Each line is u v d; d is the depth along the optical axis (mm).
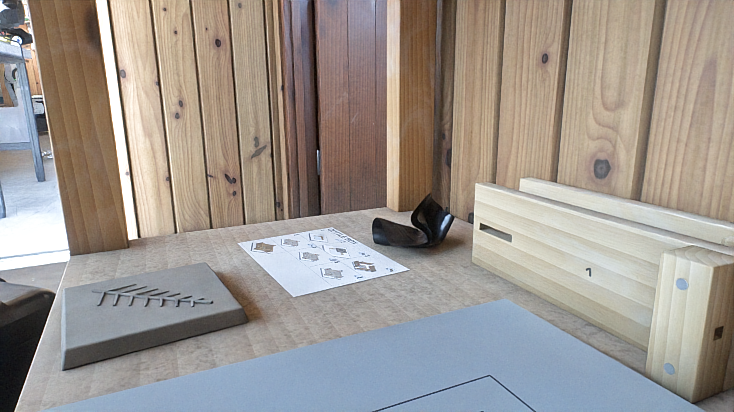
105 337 404
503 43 703
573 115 598
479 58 746
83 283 556
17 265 1471
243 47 1672
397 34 782
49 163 3400
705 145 464
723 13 439
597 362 357
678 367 343
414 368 351
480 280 552
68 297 481
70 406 315
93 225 650
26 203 2244
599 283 437
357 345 383
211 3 1602
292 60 1664
